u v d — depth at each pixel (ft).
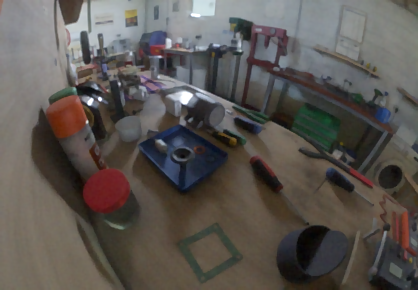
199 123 1.542
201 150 1.340
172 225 0.815
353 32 3.297
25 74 0.392
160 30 11.118
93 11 8.497
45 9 0.625
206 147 1.375
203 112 1.483
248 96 8.671
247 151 1.379
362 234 0.594
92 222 0.734
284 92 6.834
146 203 0.911
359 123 4.694
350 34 3.439
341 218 0.816
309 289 0.477
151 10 11.310
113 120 1.623
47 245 0.217
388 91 3.169
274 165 1.255
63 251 0.276
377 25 2.335
